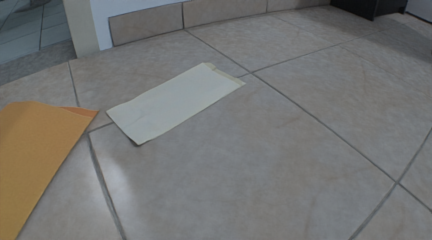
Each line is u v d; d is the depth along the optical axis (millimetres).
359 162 292
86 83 445
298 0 819
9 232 209
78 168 289
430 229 205
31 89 436
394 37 683
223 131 342
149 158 305
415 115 365
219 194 265
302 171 286
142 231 230
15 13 1022
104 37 547
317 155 305
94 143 323
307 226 230
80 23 490
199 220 240
